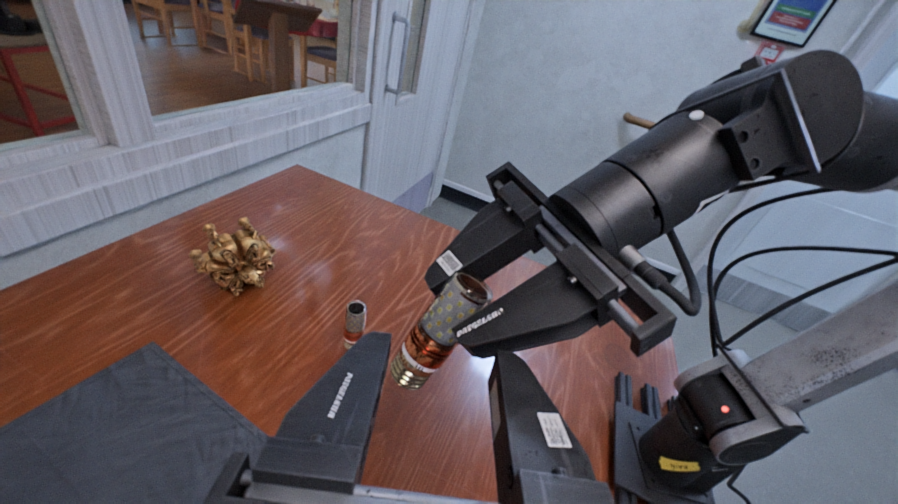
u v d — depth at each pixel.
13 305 0.499
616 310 0.186
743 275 2.374
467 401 0.533
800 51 1.727
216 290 0.594
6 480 0.355
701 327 2.218
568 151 2.336
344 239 0.773
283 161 1.100
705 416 0.413
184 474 0.390
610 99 2.111
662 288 0.189
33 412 0.405
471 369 0.579
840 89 0.188
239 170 0.961
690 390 0.438
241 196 0.816
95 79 0.625
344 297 0.642
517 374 0.188
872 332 0.333
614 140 2.207
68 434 0.396
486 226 0.239
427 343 0.219
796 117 0.182
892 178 0.219
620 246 0.203
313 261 0.698
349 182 1.508
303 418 0.147
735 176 0.204
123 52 0.640
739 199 2.112
